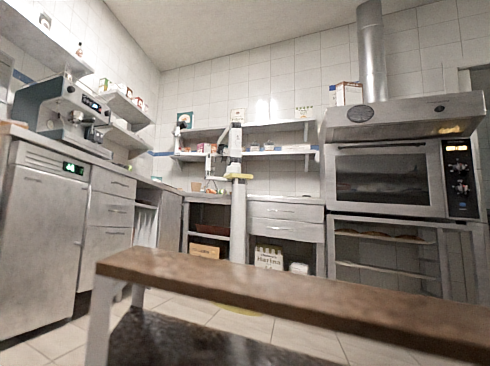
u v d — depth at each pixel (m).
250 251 2.555
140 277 0.667
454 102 1.540
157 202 2.178
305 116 2.412
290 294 0.624
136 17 2.745
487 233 1.815
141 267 0.720
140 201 2.040
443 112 1.559
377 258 2.075
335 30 2.537
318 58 2.578
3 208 1.020
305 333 1.565
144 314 1.114
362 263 2.013
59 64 1.919
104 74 2.595
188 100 3.354
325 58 2.542
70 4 2.199
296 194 2.475
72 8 2.219
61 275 1.225
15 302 1.021
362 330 0.488
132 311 1.131
